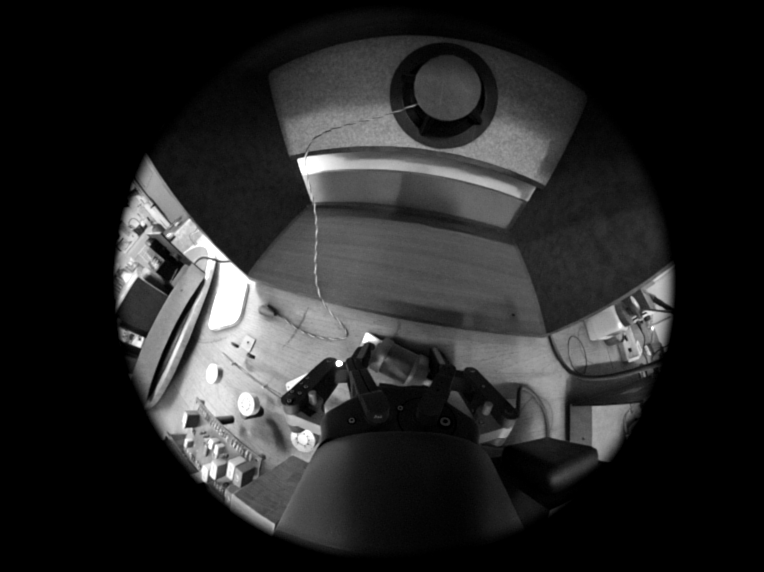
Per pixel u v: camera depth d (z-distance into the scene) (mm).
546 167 141
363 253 230
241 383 129
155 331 74
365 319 196
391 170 264
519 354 165
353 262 220
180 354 105
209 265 202
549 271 165
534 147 128
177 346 104
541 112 85
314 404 67
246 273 194
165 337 90
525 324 167
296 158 214
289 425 54
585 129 61
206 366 127
